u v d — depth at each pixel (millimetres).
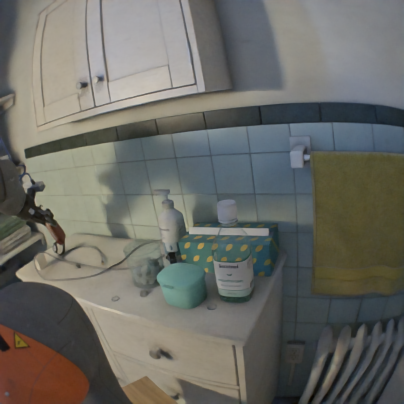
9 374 187
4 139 1309
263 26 639
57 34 718
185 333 592
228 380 623
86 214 1159
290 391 1060
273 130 735
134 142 933
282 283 851
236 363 590
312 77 642
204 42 598
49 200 1250
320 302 846
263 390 797
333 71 609
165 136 877
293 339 942
